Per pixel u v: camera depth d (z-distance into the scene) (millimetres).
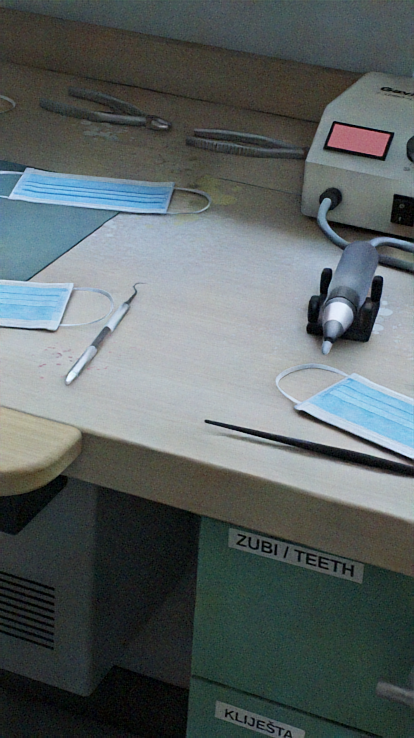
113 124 1410
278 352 1032
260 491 896
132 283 1114
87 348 1009
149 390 976
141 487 930
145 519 1566
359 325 1057
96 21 1516
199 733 1024
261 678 982
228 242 1189
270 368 1012
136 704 1876
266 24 1446
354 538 883
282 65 1435
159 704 1860
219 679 997
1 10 1537
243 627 971
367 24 1406
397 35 1399
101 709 1903
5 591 1523
